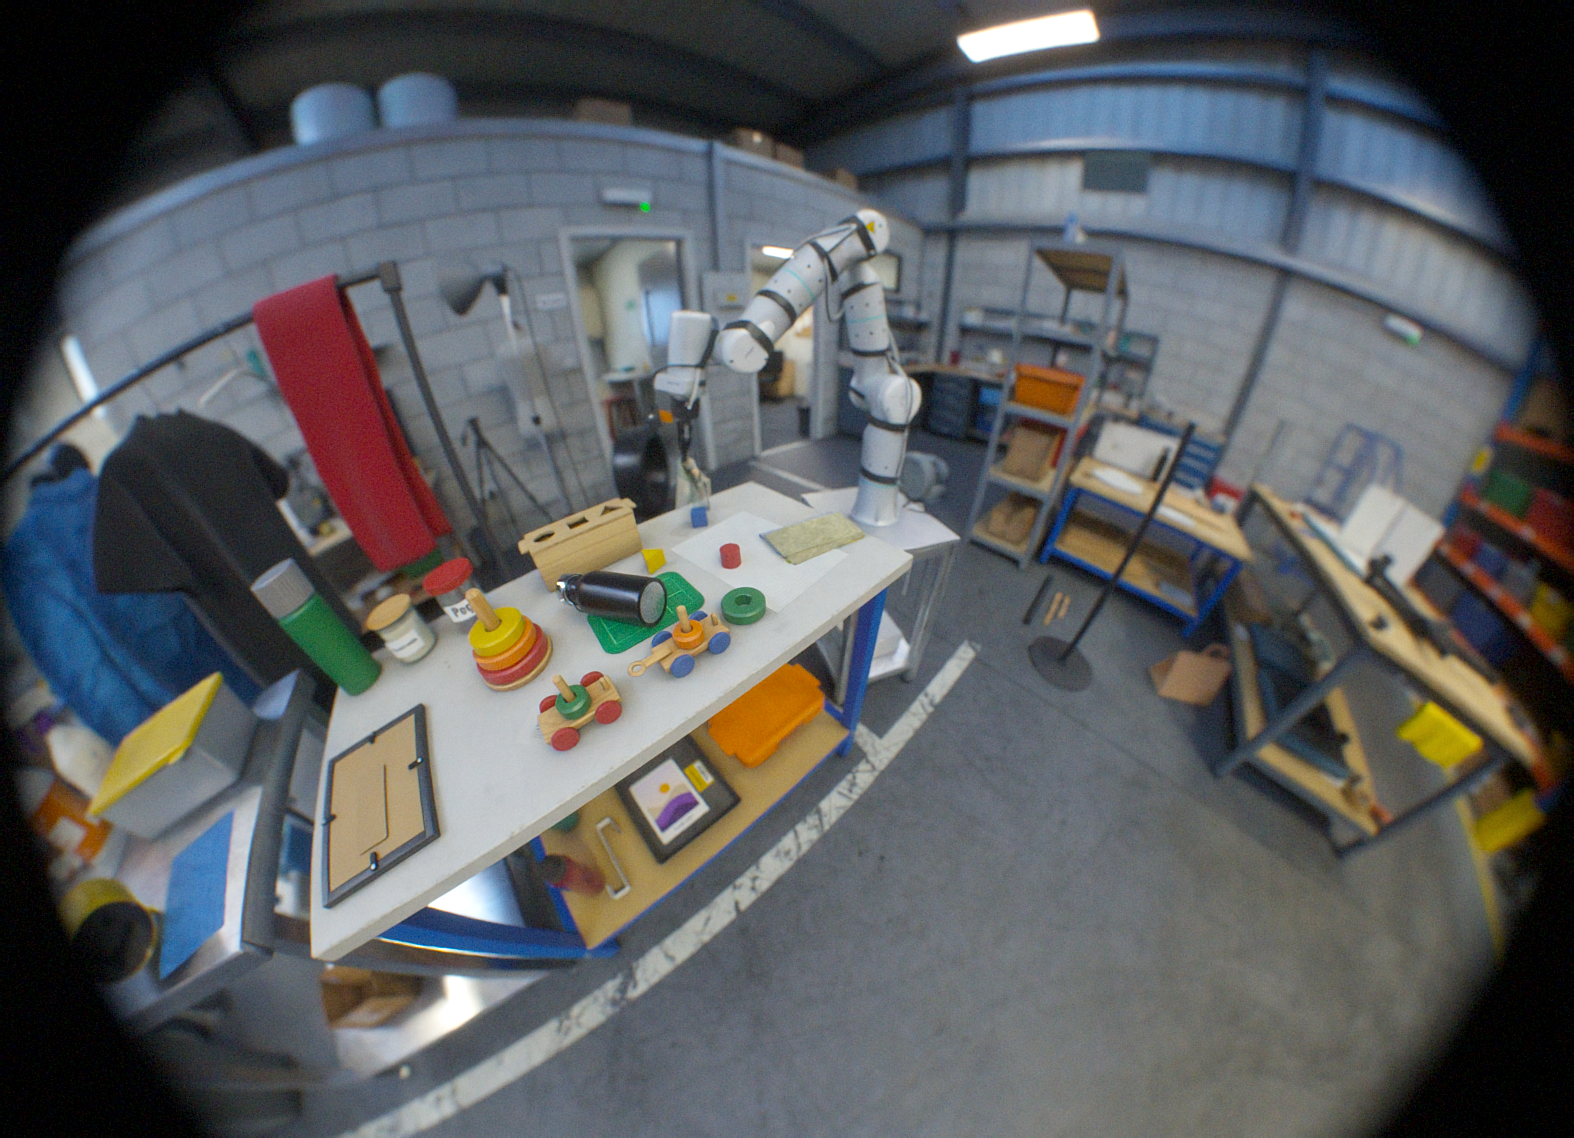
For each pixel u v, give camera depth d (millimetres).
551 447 2104
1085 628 1316
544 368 1761
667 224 1964
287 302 255
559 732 347
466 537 2051
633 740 380
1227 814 804
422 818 266
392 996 342
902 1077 480
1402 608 390
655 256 2397
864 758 1193
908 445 4070
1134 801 942
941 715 1314
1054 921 717
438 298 1324
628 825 818
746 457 3608
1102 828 897
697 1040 556
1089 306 2803
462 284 834
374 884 205
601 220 1685
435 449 1711
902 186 3528
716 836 811
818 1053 540
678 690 437
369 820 246
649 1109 413
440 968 312
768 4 1411
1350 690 1012
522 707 405
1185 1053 330
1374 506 602
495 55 1280
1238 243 1405
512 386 1709
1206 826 799
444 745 348
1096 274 1345
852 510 1113
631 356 3974
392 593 1562
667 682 447
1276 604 1333
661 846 780
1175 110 1136
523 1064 433
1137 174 1809
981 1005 588
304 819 542
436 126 767
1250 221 1290
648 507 2469
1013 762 1135
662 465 2853
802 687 1002
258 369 720
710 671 462
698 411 831
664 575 624
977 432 4173
